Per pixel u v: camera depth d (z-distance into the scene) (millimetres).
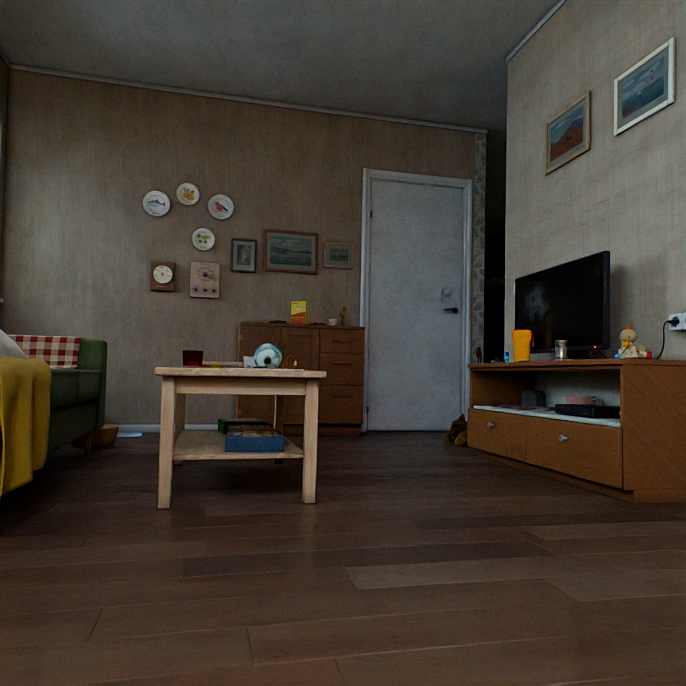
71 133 4030
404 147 4611
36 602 1062
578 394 2885
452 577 1230
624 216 2621
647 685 819
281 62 3830
